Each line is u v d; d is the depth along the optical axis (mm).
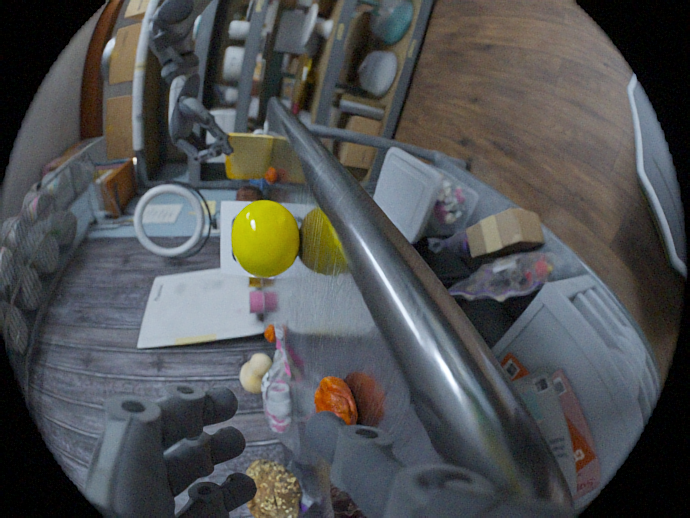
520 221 517
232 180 1430
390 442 66
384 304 106
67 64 554
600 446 168
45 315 477
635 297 395
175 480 52
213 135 346
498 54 768
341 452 65
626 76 237
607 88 367
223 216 405
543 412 289
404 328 94
